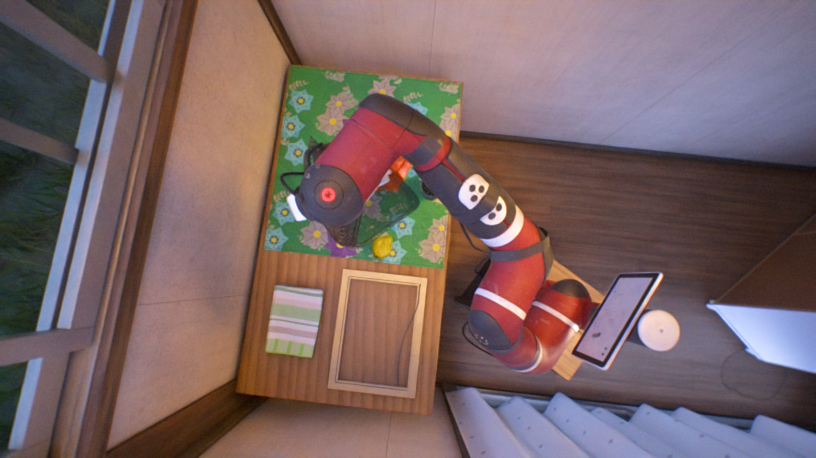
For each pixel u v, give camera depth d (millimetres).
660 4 994
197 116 855
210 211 953
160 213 767
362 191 469
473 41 1228
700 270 1901
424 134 476
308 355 1185
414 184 1275
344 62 1434
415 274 1236
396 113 456
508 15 1095
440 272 1236
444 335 1864
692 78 1294
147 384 784
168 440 860
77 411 632
